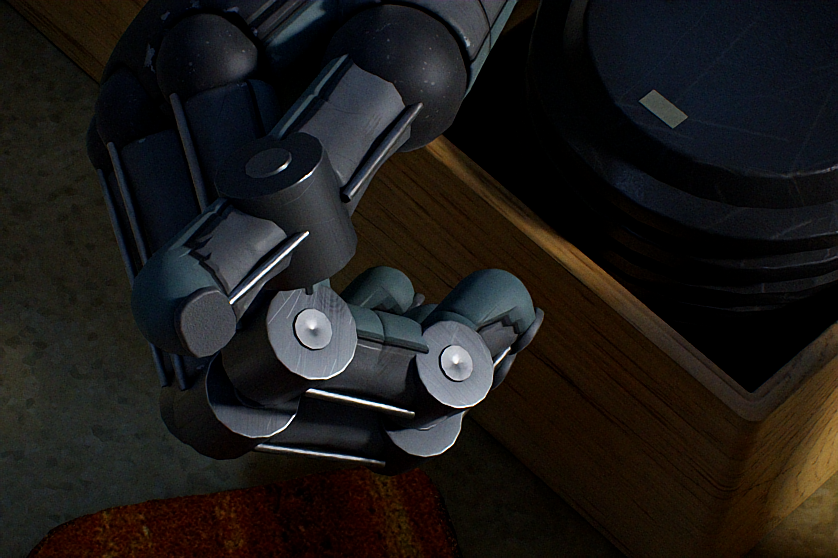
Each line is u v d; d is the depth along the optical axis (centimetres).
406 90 44.9
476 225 57.0
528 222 55.7
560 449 60.1
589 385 57.3
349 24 45.7
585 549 60.9
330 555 58.8
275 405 46.8
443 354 46.2
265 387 45.4
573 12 56.8
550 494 61.7
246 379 45.5
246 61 45.8
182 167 47.5
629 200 54.4
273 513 59.4
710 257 55.0
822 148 54.4
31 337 63.2
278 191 42.2
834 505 62.1
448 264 59.0
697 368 53.9
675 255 55.0
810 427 57.1
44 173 66.1
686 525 57.7
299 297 45.0
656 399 55.5
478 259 57.9
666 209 54.3
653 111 54.7
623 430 57.4
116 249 64.9
